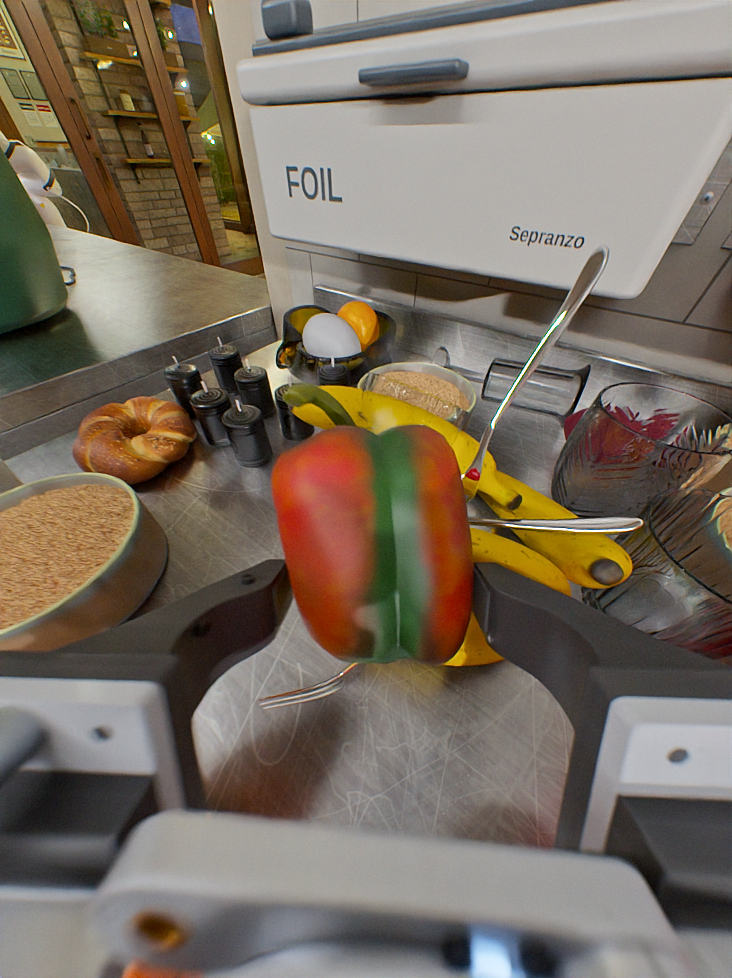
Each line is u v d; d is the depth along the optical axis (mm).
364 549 92
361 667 181
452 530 98
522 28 182
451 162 238
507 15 190
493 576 106
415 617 94
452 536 98
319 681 183
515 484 253
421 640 94
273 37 267
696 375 322
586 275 173
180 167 2977
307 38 251
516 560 164
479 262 265
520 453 326
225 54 410
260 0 353
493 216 242
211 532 254
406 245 291
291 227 350
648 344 332
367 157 268
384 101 241
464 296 409
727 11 146
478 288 394
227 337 588
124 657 55
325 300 523
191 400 297
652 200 194
